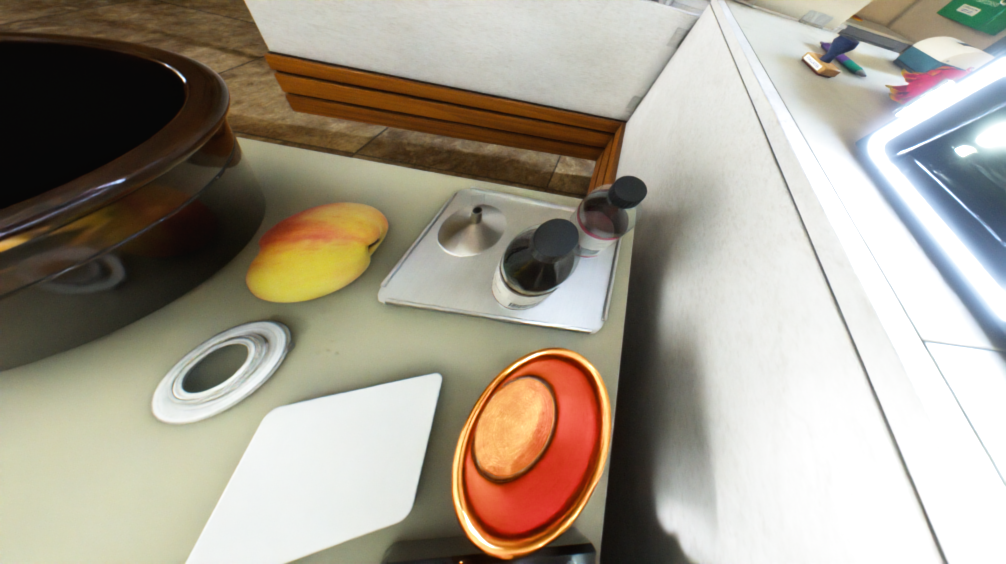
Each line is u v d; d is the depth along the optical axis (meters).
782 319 0.194
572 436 0.207
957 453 0.113
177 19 1.275
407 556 0.162
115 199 0.146
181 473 0.178
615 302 0.317
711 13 0.635
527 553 0.144
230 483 0.170
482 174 1.103
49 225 0.130
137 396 0.194
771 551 0.148
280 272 0.219
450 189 0.363
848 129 0.313
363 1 0.700
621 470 0.275
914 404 0.125
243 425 0.196
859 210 0.211
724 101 0.404
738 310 0.230
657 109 0.704
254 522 0.163
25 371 0.189
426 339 0.253
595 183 0.971
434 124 0.996
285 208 0.299
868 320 0.152
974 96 0.203
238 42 1.270
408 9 0.715
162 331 0.217
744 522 0.164
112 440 0.180
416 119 0.978
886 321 0.148
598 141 1.059
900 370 0.133
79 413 0.183
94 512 0.162
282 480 0.175
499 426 0.226
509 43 0.783
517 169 1.163
